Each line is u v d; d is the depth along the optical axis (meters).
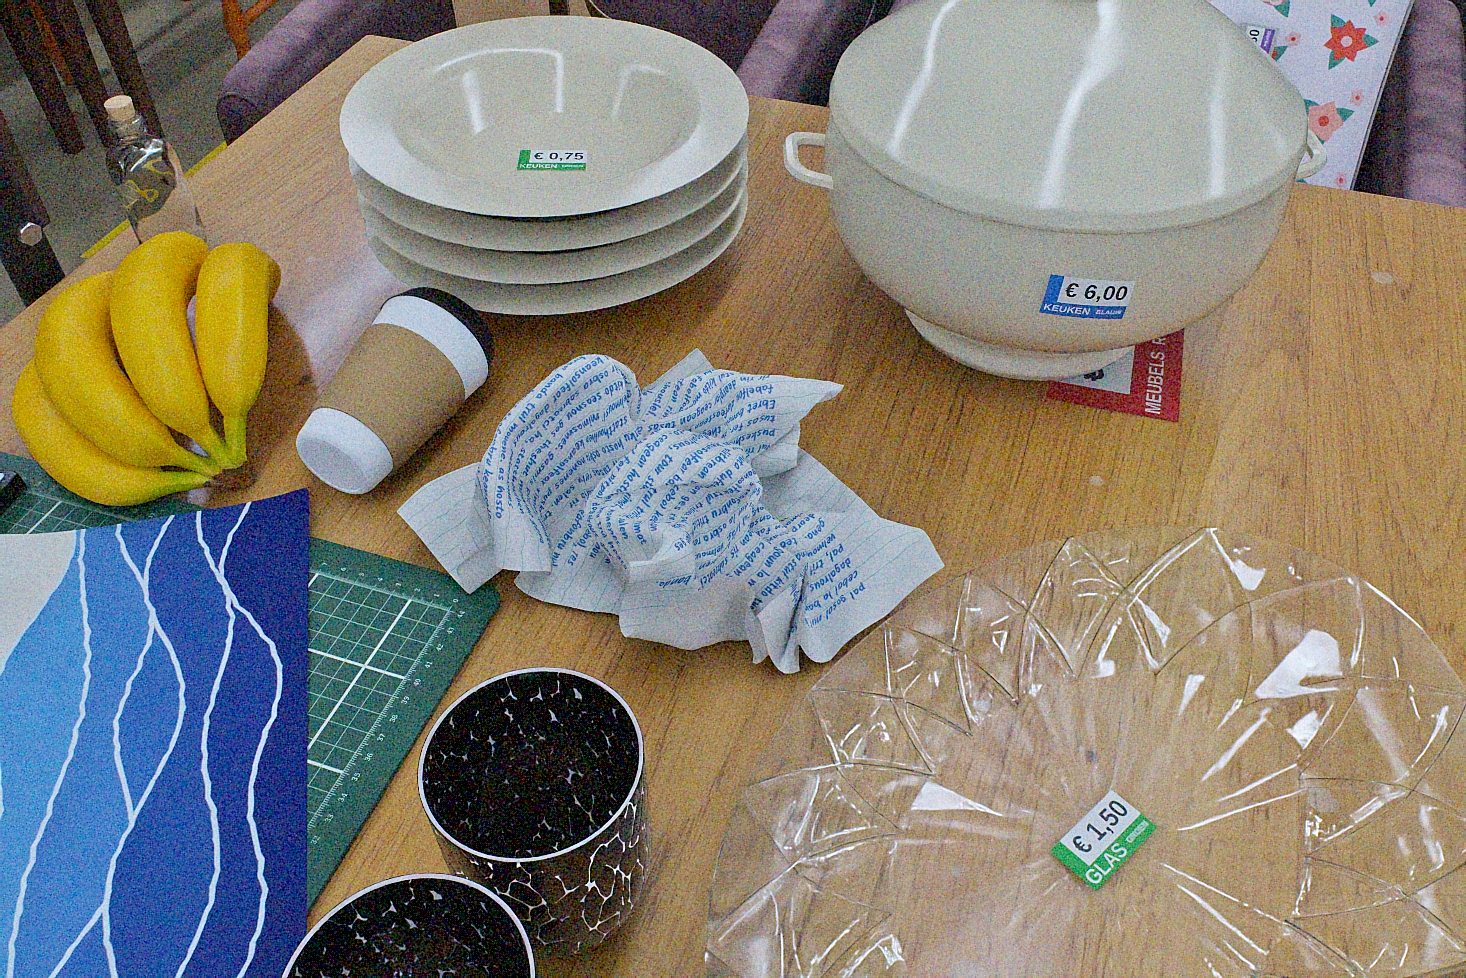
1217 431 0.643
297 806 0.486
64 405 0.578
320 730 0.512
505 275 0.642
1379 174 1.107
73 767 0.500
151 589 0.567
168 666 0.535
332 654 0.540
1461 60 1.179
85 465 0.582
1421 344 0.693
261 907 0.456
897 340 0.700
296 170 0.837
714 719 0.519
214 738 0.509
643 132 0.731
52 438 0.588
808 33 1.259
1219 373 0.676
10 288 2.033
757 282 0.741
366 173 0.673
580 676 0.412
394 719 0.516
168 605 0.560
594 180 0.698
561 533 0.586
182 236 0.662
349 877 0.469
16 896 0.460
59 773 0.498
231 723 0.514
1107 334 0.589
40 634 0.549
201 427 0.588
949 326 0.615
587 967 0.443
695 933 0.452
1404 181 1.059
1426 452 0.630
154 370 0.572
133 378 0.575
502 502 0.528
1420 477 0.617
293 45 1.261
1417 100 1.129
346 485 0.602
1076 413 0.654
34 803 0.488
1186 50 0.565
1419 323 0.707
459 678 0.535
